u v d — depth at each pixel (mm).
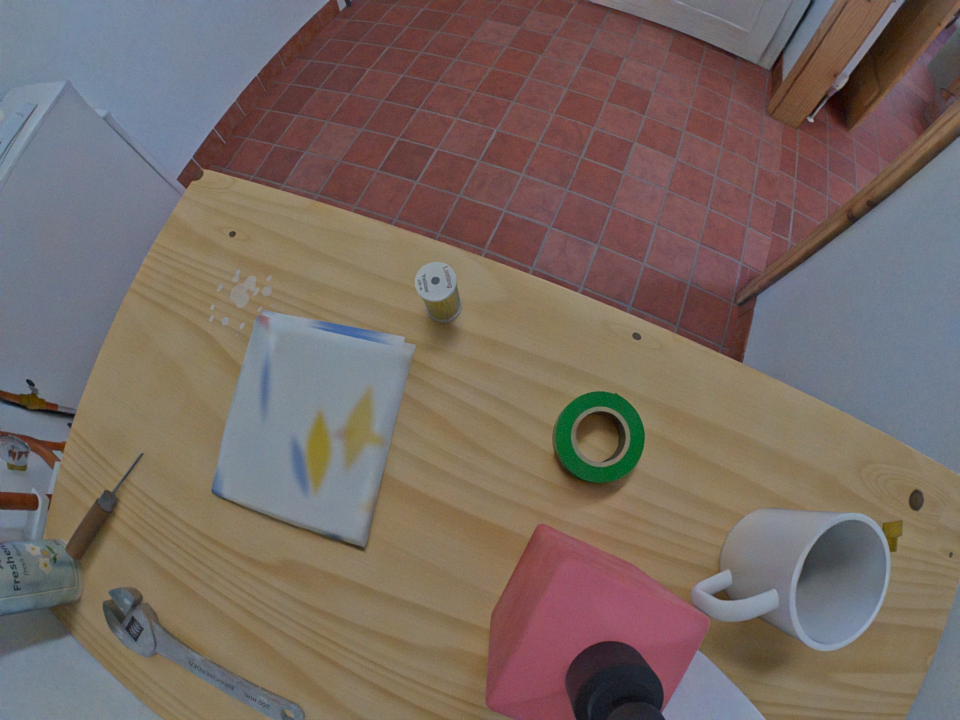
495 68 1482
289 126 1428
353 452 298
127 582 276
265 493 287
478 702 264
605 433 307
